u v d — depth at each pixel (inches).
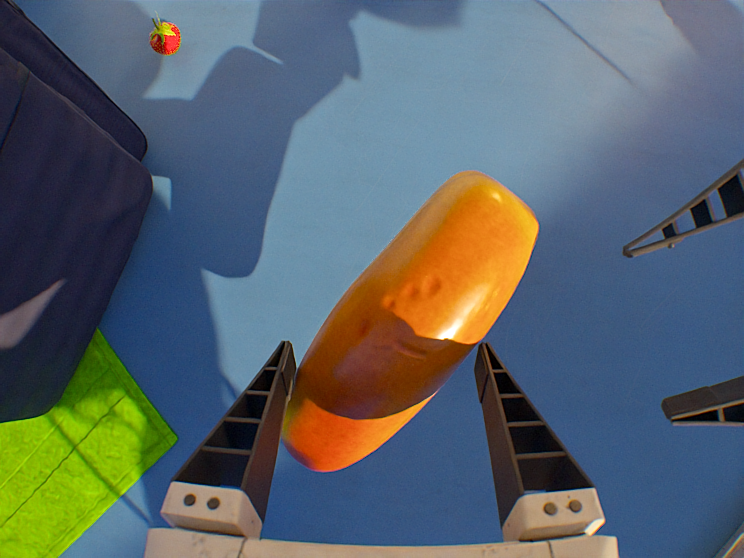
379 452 11.57
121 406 11.98
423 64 13.92
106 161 9.71
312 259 12.72
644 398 11.47
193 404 12.01
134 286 12.80
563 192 12.83
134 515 11.36
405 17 14.39
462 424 11.62
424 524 11.10
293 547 4.08
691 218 12.49
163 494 11.49
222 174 13.40
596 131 13.21
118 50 14.83
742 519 10.43
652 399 11.45
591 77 13.65
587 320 12.03
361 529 11.14
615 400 11.52
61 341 10.01
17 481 11.53
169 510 4.55
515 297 12.26
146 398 12.03
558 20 14.21
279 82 14.01
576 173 12.94
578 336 11.95
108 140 9.74
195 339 12.39
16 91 6.45
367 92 13.77
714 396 4.98
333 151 13.38
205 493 4.80
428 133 13.38
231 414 6.08
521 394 6.29
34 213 7.84
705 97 13.41
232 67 14.25
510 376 6.64
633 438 11.25
